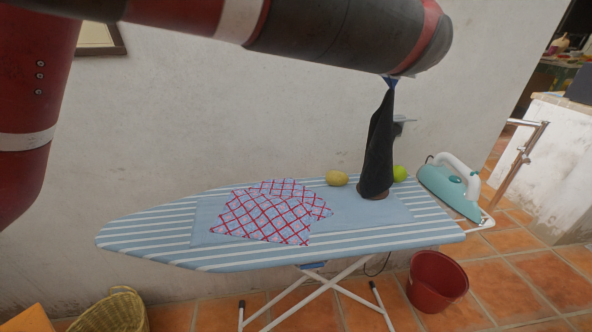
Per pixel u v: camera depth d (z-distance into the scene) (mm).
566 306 1380
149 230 703
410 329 1278
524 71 900
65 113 739
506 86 925
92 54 652
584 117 1614
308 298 1008
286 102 828
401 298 1418
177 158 884
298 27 179
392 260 1510
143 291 1301
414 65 291
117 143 818
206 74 739
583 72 1617
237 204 782
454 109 948
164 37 668
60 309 1280
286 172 996
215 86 763
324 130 912
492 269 1581
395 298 1418
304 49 203
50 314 1292
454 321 1311
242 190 836
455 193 793
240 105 809
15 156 308
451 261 1348
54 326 1281
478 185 730
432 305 1262
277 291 1451
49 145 347
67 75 299
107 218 989
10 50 237
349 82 822
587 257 1661
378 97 869
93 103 736
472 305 1384
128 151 840
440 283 1427
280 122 866
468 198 753
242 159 929
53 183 865
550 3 775
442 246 1737
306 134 910
